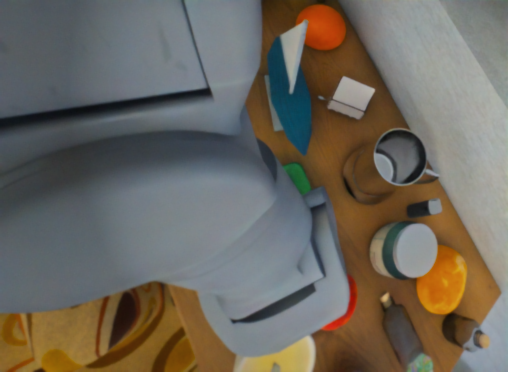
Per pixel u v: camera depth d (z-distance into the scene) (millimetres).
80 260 68
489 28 474
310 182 454
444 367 438
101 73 51
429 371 414
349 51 611
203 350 318
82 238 66
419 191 550
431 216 540
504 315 573
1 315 428
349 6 636
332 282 206
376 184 404
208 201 83
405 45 529
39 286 67
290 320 198
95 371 452
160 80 60
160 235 78
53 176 62
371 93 515
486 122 438
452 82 466
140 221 72
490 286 541
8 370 412
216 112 84
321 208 212
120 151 69
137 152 70
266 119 461
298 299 199
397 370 405
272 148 446
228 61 64
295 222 156
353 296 373
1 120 61
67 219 62
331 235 201
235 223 98
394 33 542
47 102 52
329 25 541
